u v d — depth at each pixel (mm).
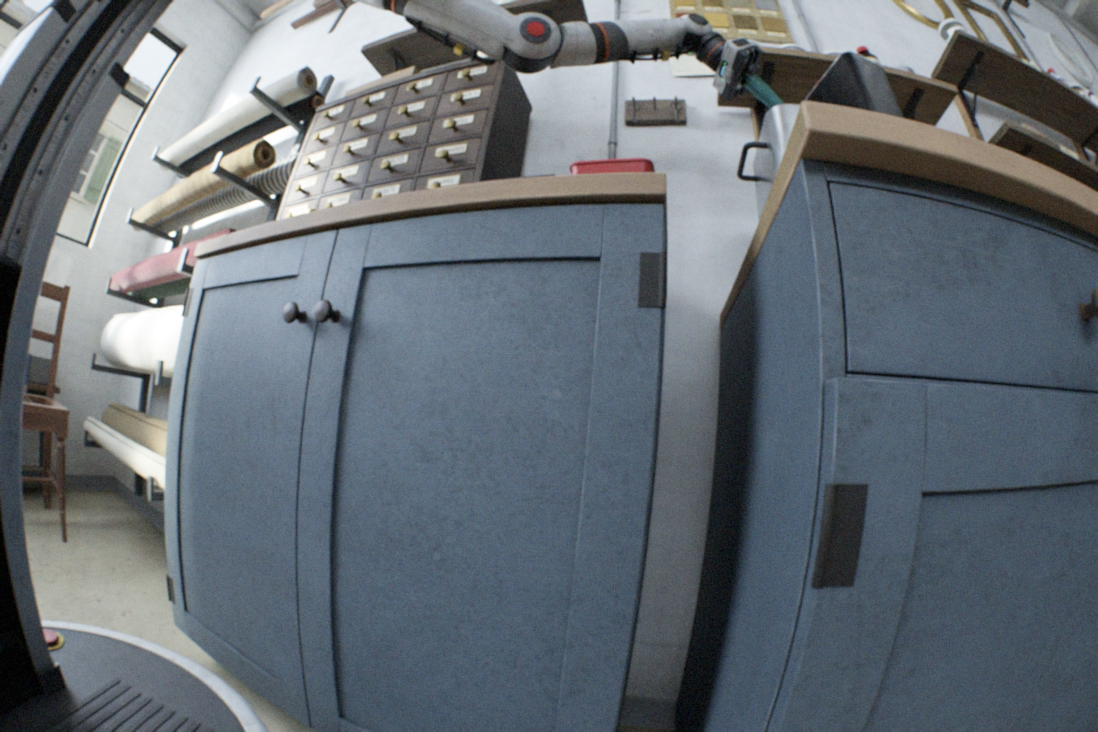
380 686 430
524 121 876
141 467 777
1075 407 147
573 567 400
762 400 384
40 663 118
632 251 426
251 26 1617
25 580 140
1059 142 530
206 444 571
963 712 140
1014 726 112
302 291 539
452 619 421
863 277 228
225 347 586
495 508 429
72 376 1097
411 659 426
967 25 646
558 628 393
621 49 548
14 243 142
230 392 566
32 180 144
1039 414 159
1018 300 189
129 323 948
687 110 848
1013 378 186
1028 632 135
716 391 751
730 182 799
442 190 488
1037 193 168
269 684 469
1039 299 182
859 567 186
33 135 126
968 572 167
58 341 857
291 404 514
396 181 750
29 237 160
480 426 446
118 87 208
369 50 978
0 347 161
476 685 402
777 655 220
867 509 190
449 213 502
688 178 823
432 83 781
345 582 462
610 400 409
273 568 488
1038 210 184
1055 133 534
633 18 932
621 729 661
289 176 975
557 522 411
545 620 397
